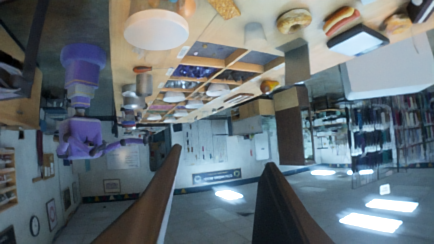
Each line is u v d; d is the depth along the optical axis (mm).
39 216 2764
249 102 5852
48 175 3474
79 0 1345
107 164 6859
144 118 2171
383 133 2615
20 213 2142
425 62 1297
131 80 911
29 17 1352
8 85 386
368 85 1525
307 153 11185
